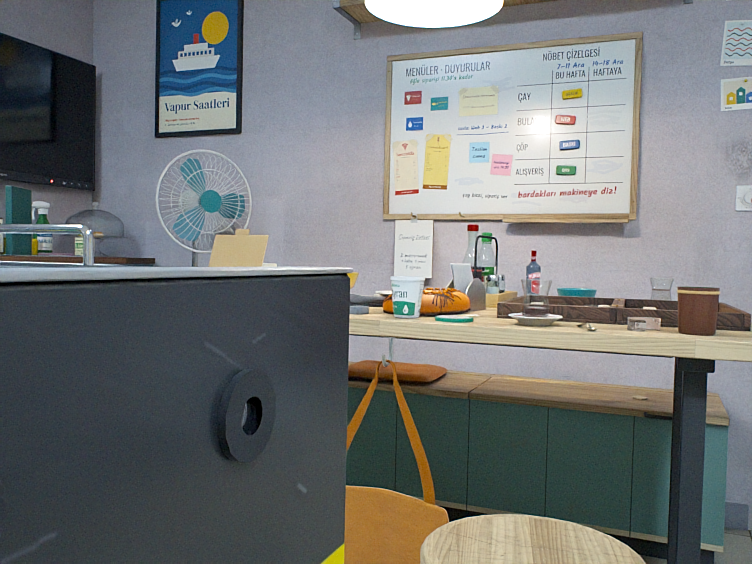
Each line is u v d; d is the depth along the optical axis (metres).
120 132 3.249
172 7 3.101
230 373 0.286
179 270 0.253
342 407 0.390
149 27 3.169
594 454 2.083
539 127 2.501
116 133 3.258
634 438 2.038
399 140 2.707
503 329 1.292
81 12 3.226
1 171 2.779
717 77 2.289
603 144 2.419
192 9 3.061
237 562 0.296
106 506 0.224
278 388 0.323
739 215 2.274
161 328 0.246
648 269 2.384
